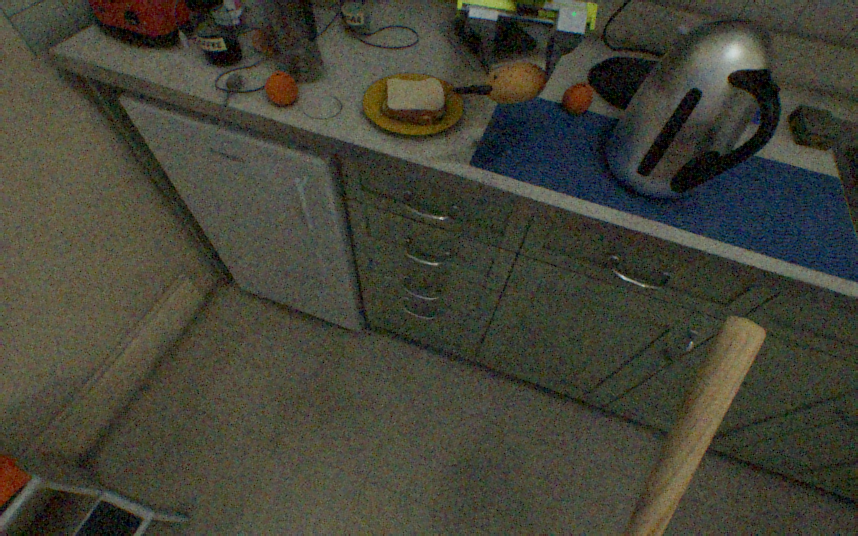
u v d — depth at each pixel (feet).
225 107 2.464
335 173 2.821
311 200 2.995
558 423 4.531
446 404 4.560
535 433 4.455
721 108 1.791
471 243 2.881
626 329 3.098
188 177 3.338
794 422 3.264
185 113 2.781
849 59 2.842
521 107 2.672
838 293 2.025
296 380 4.589
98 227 3.446
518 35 3.036
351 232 3.532
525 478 4.203
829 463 3.639
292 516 3.881
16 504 2.656
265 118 2.445
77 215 3.248
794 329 2.466
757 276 2.114
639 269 2.551
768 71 1.711
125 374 4.171
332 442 4.262
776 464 3.954
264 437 4.242
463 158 2.367
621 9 2.779
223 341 4.779
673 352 3.079
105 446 4.094
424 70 2.834
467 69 2.878
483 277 3.161
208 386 4.486
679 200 2.296
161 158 3.250
